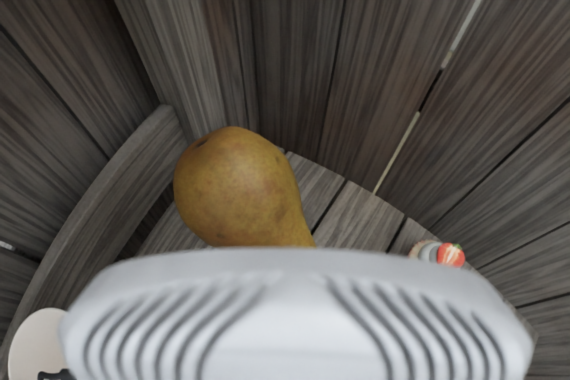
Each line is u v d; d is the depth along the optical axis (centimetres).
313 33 21.0
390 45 17.5
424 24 12.6
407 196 42.8
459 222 38.7
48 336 22.8
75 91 16.6
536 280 33.6
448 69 16.1
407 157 34.3
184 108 21.7
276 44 25.3
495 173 24.5
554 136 13.2
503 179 24.2
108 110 21.2
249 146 10.6
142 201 29.2
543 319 38.7
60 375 13.7
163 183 30.0
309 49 24.0
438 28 12.1
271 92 36.3
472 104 18.2
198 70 18.4
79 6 9.7
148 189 28.6
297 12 18.5
